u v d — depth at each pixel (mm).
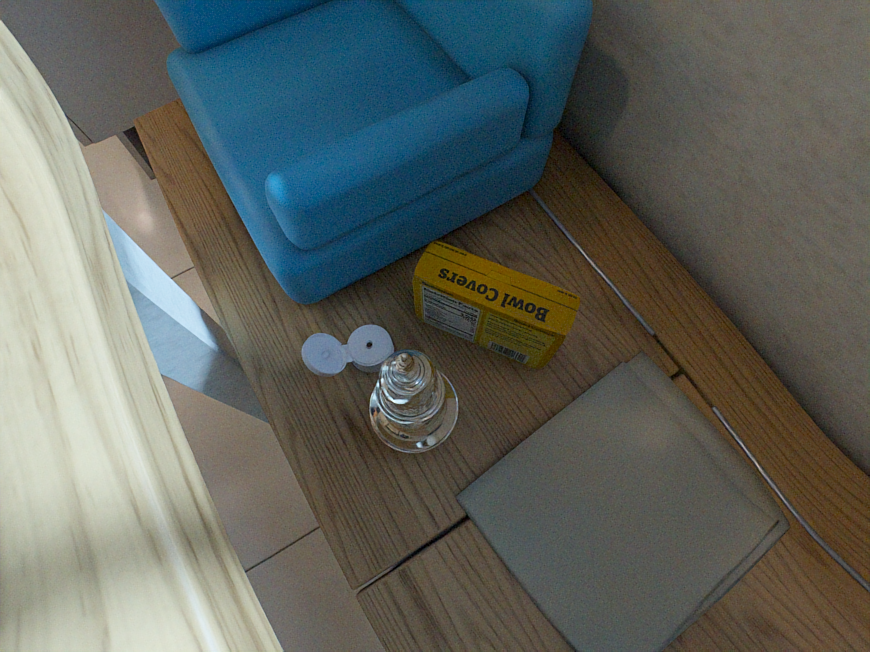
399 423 294
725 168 376
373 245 392
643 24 370
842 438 402
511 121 356
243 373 504
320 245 353
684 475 378
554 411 402
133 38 792
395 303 439
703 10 323
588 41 433
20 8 726
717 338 429
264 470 812
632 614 339
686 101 375
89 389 100
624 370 412
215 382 485
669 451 385
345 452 387
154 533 89
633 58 398
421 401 265
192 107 421
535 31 315
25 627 84
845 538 364
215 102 416
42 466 94
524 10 312
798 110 303
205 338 411
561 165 503
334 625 723
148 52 820
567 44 316
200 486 115
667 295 445
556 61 328
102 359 103
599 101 464
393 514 370
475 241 466
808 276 355
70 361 103
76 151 156
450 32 409
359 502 373
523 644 336
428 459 386
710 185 399
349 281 419
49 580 86
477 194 418
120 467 94
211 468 812
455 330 412
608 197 487
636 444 387
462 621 342
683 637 337
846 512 372
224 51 443
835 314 351
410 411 279
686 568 352
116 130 901
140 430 101
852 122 285
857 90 278
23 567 87
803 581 352
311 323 431
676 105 386
